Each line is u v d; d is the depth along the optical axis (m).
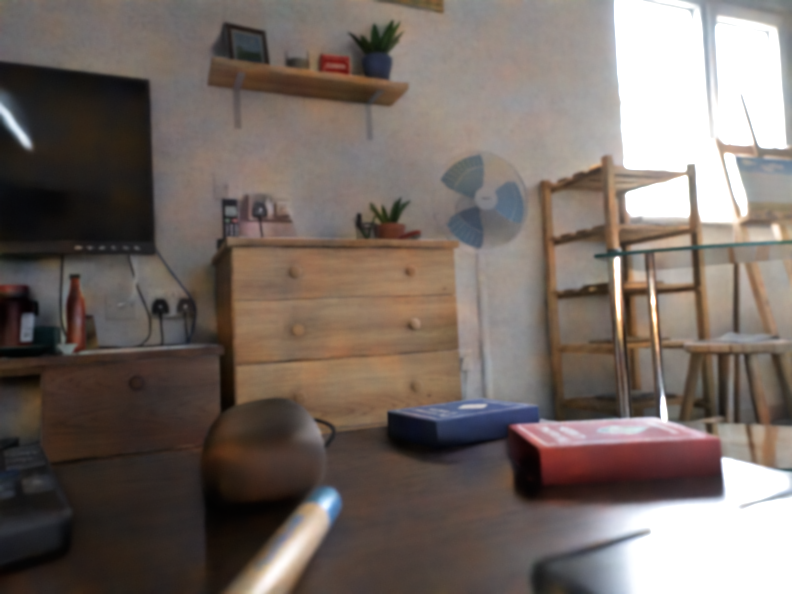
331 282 1.587
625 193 2.494
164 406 1.410
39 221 1.623
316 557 0.212
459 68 2.309
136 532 0.250
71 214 1.654
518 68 2.420
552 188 2.374
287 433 0.264
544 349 2.377
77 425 1.338
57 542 0.225
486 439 0.398
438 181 2.238
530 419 0.420
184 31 1.910
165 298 1.807
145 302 1.809
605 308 2.514
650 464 0.289
